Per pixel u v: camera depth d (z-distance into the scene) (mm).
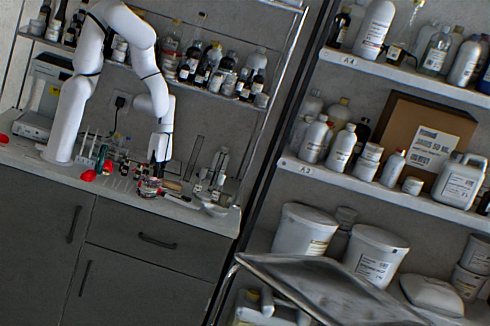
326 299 3048
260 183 4084
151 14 3956
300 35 3888
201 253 3498
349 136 3603
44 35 3693
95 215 3514
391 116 3681
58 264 3607
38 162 3524
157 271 3551
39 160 3551
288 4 3452
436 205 3601
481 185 3761
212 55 3722
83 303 3646
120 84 4077
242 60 3959
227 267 4238
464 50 3450
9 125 3884
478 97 3440
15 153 3550
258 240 4006
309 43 3853
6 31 4079
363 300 3138
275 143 4014
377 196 3619
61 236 3566
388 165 3642
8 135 3745
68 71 3660
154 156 3635
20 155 3545
